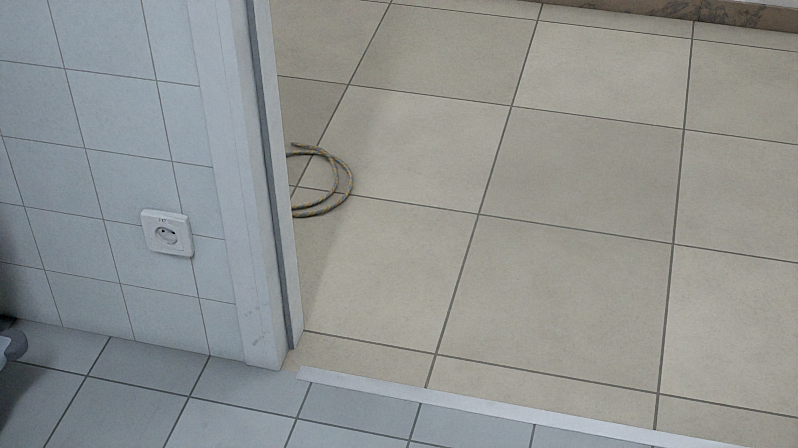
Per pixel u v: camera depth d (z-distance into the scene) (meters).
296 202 2.297
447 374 1.933
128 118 1.642
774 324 2.008
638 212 2.254
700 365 1.937
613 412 1.861
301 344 1.993
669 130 2.466
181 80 1.567
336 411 1.874
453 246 2.185
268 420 1.862
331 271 2.137
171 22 1.503
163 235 1.790
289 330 1.948
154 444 1.827
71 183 1.769
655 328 2.007
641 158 2.390
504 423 1.848
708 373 1.922
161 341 1.986
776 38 2.755
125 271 1.881
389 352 1.975
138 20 1.515
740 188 2.307
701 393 1.888
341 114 2.534
